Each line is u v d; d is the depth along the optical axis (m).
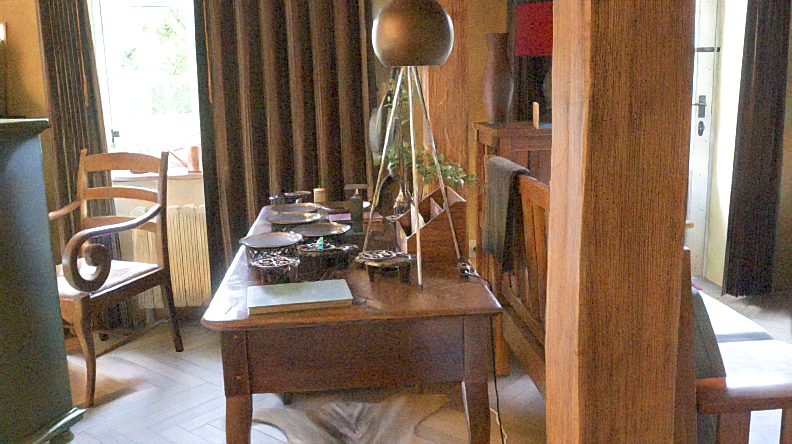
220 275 3.647
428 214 2.035
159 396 2.898
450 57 2.884
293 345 1.464
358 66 3.516
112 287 2.933
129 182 3.647
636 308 1.138
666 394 1.171
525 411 2.688
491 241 2.716
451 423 2.611
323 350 1.472
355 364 1.484
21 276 2.201
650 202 1.106
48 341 2.314
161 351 3.384
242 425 1.479
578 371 1.149
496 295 2.940
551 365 1.282
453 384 2.940
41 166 2.263
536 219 2.254
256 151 3.502
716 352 1.467
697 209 4.223
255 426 2.627
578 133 1.100
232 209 3.543
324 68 3.446
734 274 3.876
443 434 2.532
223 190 3.547
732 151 3.961
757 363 2.010
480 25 3.654
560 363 1.232
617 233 1.112
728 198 4.023
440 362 1.500
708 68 4.068
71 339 3.574
